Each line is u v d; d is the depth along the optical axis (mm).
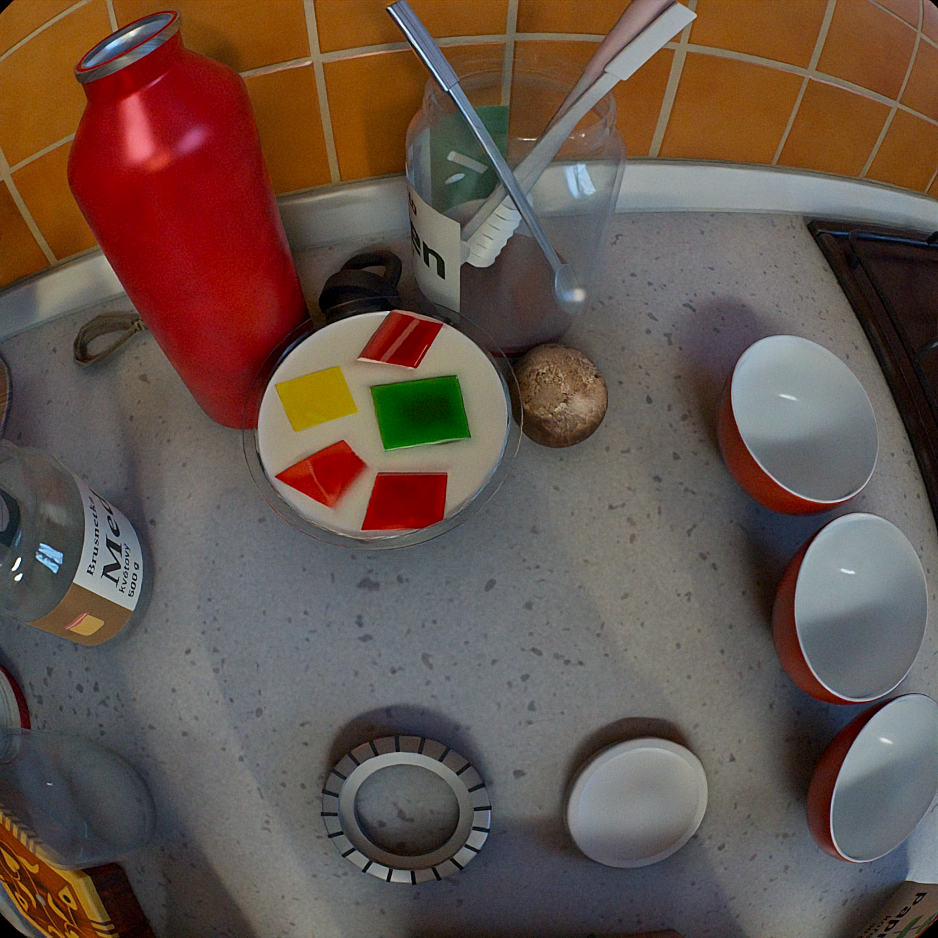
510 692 274
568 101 233
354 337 274
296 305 274
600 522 306
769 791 251
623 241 375
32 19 139
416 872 226
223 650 277
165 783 248
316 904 228
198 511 303
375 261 336
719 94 313
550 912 230
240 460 314
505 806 253
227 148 173
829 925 207
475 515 306
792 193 387
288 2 219
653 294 360
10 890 150
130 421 322
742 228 387
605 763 251
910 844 223
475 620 287
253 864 235
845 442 295
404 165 347
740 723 267
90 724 255
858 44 246
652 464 318
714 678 276
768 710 269
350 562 296
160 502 304
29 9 126
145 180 158
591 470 316
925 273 384
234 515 303
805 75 288
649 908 229
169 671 271
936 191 387
